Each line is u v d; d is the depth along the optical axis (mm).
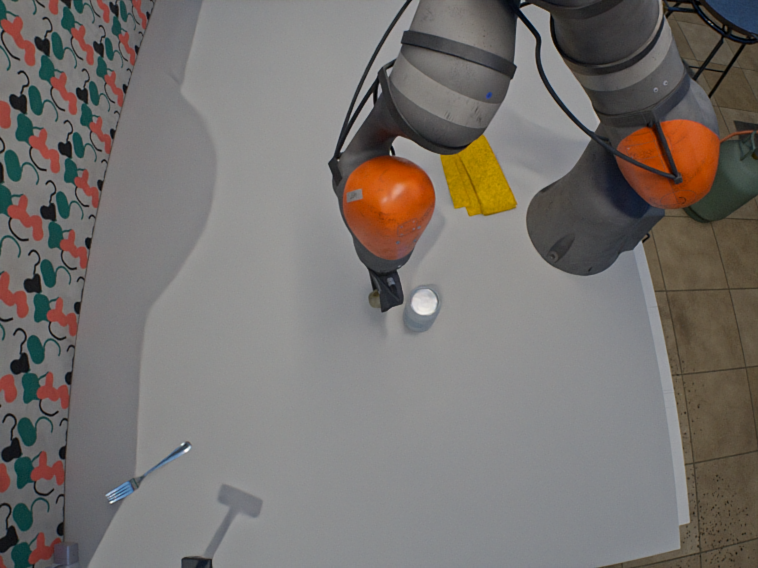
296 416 827
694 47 2361
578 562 738
